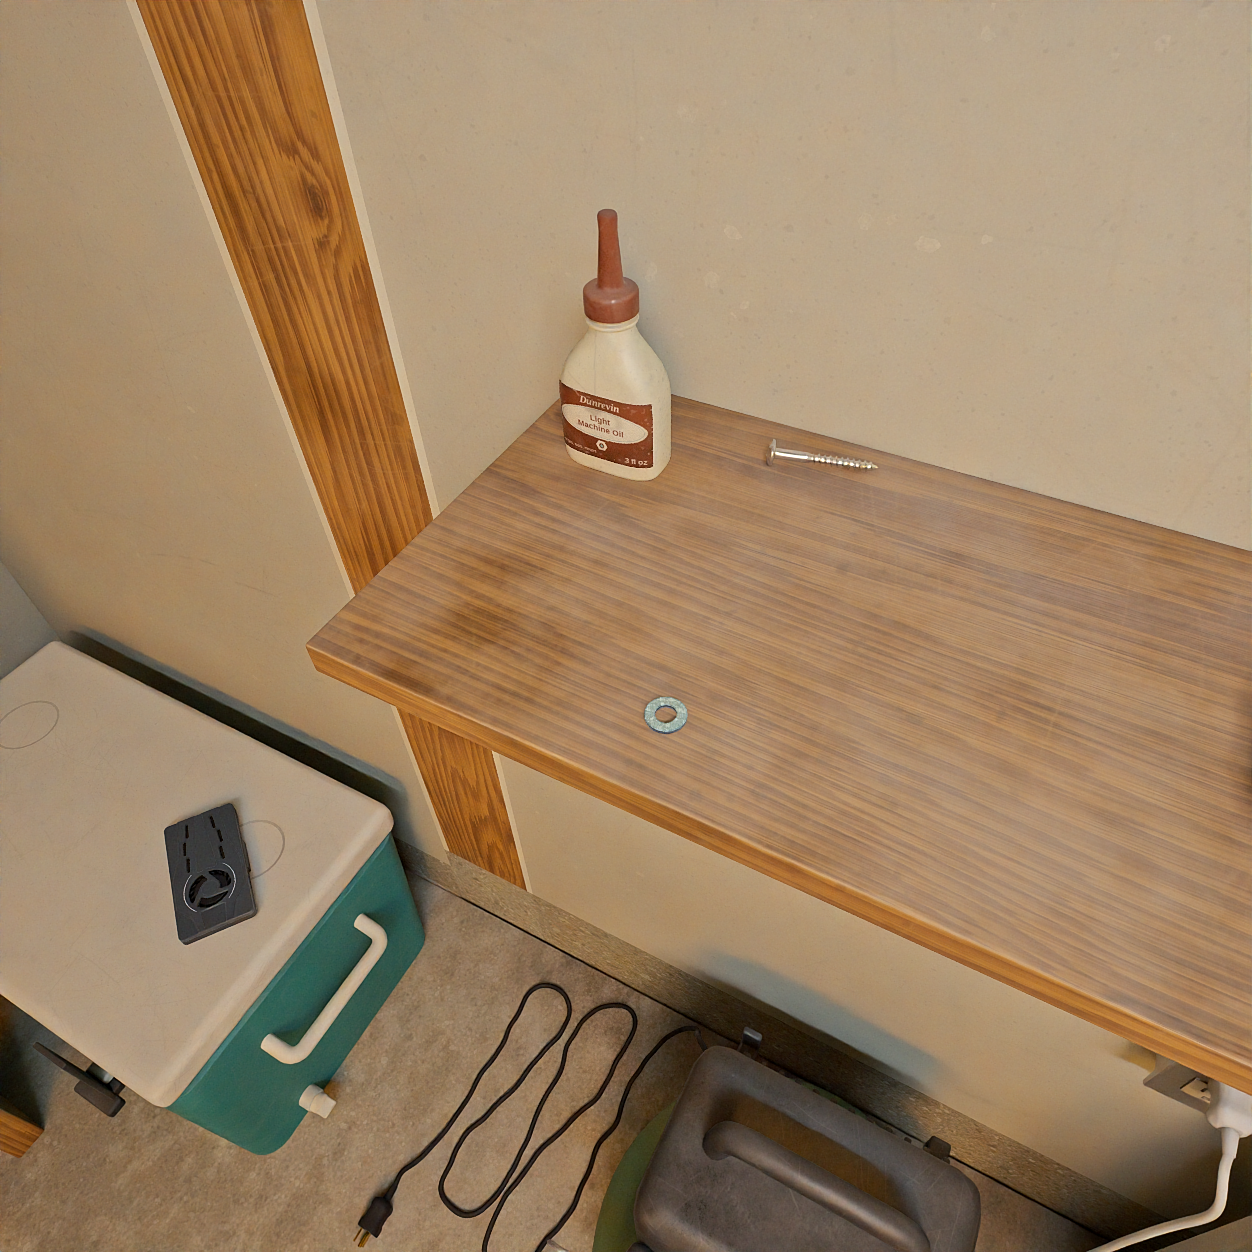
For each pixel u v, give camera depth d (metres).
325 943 1.039
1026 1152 1.001
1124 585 0.399
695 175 0.421
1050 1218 1.068
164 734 1.145
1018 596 0.396
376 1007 1.235
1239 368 0.366
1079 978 0.281
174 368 0.751
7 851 1.034
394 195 0.515
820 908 0.847
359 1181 1.110
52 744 1.138
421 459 0.672
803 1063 1.149
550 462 0.471
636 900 1.049
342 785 1.090
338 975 1.098
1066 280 0.375
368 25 0.450
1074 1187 1.003
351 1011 1.168
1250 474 0.392
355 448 0.704
